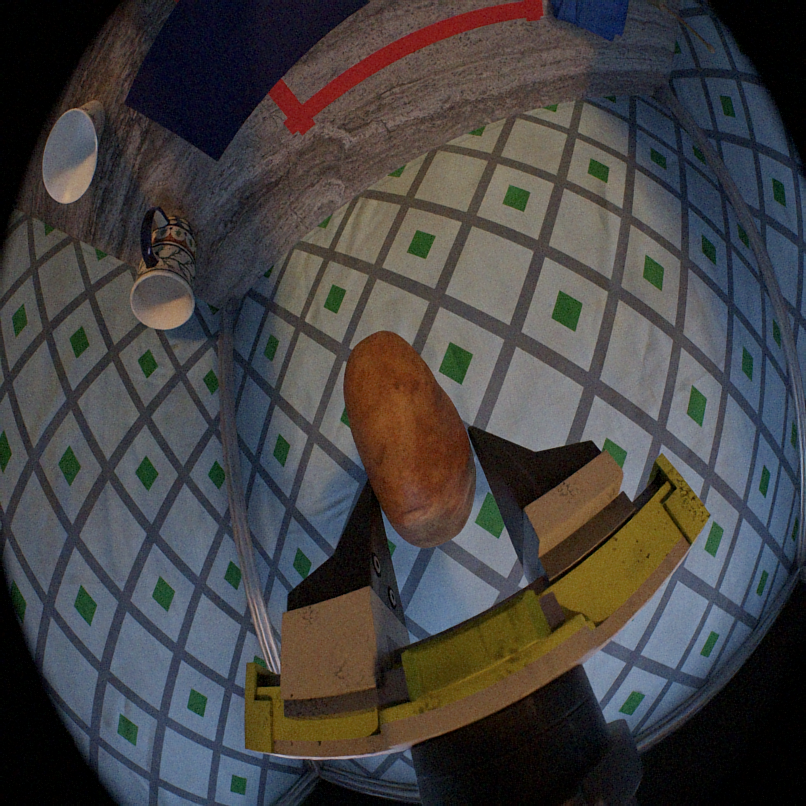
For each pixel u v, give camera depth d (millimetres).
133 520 179
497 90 227
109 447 166
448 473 118
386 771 225
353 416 112
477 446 130
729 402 146
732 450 140
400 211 297
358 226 316
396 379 107
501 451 113
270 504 320
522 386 233
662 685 134
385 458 108
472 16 145
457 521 135
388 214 303
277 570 308
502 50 180
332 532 283
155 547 198
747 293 132
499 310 247
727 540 130
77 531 98
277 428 326
